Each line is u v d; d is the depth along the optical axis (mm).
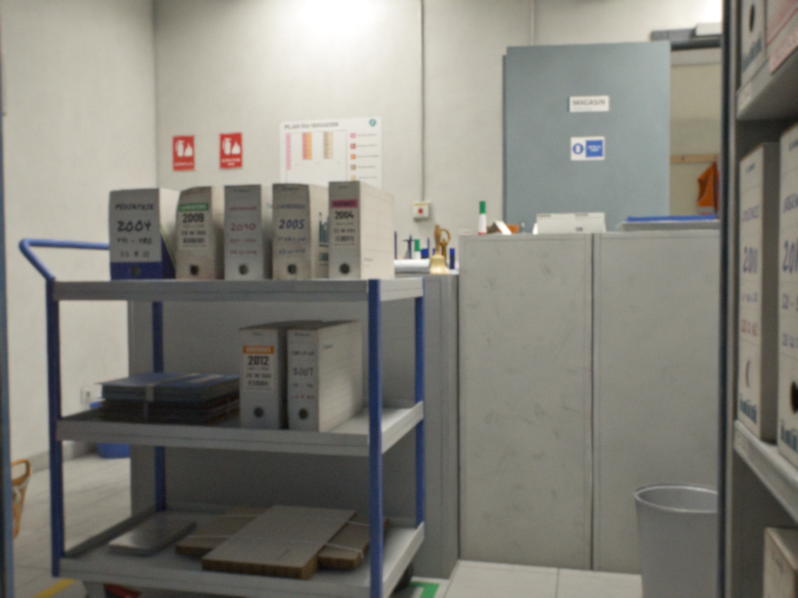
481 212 2578
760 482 763
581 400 2305
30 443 3508
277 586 1770
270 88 4348
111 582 1873
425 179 4157
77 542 2597
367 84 4214
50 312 1885
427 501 2263
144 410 1978
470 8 4068
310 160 4303
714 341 2212
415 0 4135
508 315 2347
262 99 4361
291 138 4325
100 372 4013
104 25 4041
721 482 801
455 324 2353
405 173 4182
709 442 2225
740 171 747
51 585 2236
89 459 3782
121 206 1920
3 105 1036
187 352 2429
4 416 1011
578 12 3940
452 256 2750
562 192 3835
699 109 6640
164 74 4499
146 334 2461
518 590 2180
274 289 1746
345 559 1871
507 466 2365
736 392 765
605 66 3793
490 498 2381
